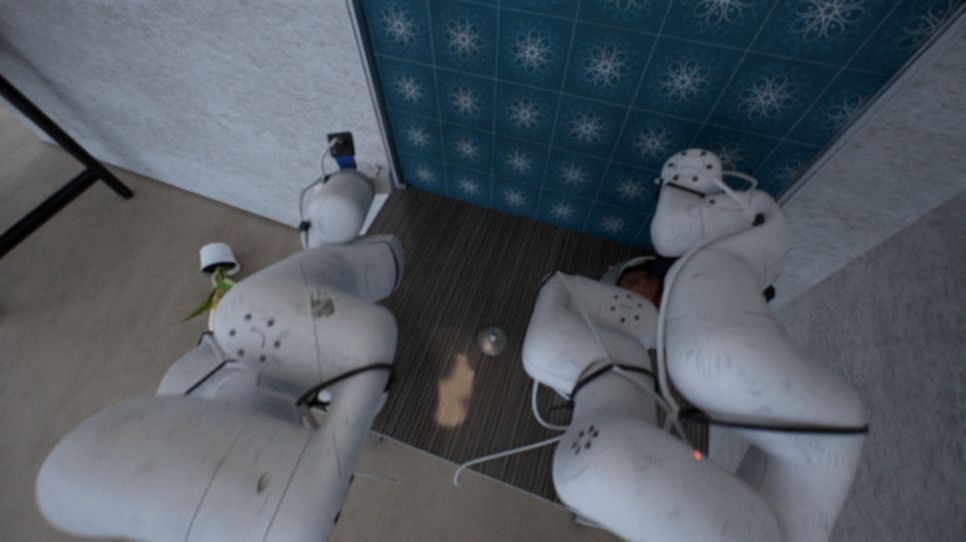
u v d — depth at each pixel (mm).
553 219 986
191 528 224
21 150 2322
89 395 1577
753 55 550
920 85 622
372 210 1587
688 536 258
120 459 220
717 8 520
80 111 1845
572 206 924
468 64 710
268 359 296
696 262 379
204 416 250
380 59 765
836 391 280
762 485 303
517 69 686
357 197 536
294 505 237
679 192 522
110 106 1693
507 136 817
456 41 682
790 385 274
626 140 730
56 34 1399
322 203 504
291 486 241
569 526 1348
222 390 370
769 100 591
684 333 313
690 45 566
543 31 619
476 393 780
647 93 645
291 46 1039
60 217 2057
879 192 782
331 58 1022
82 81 1605
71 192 1872
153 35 1208
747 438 304
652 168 762
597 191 859
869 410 763
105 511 216
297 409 361
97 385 1598
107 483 216
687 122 662
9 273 1877
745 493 281
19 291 1825
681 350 305
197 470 228
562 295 532
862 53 508
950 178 714
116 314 1765
